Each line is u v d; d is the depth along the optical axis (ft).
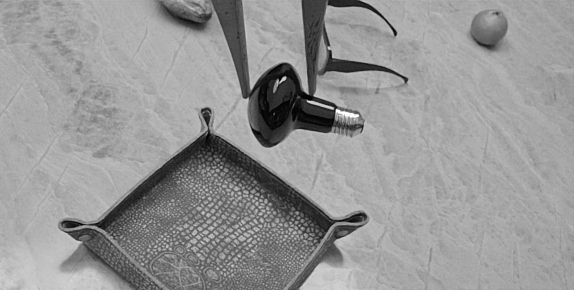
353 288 2.605
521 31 3.892
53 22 3.109
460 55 3.631
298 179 2.870
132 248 2.485
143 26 3.224
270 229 2.670
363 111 3.207
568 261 2.927
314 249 2.658
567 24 4.042
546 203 3.108
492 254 2.857
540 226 3.014
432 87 3.422
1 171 2.573
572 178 3.246
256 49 3.303
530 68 3.699
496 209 3.017
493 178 3.129
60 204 2.544
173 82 3.048
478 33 3.668
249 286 2.497
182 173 2.739
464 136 3.257
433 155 3.133
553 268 2.885
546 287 2.815
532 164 3.244
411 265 2.731
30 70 2.906
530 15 4.012
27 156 2.640
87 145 2.734
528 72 3.673
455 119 3.315
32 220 2.478
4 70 2.874
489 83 3.542
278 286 2.524
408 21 3.711
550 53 3.825
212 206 2.675
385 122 3.195
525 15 4.001
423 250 2.790
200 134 2.717
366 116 3.191
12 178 2.565
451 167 3.112
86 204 2.568
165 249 2.512
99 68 3.000
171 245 2.528
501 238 2.921
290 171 2.887
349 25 3.576
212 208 2.669
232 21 2.048
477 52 3.680
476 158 3.184
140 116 2.887
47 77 2.903
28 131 2.712
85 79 2.944
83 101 2.867
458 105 3.383
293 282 2.410
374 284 2.637
